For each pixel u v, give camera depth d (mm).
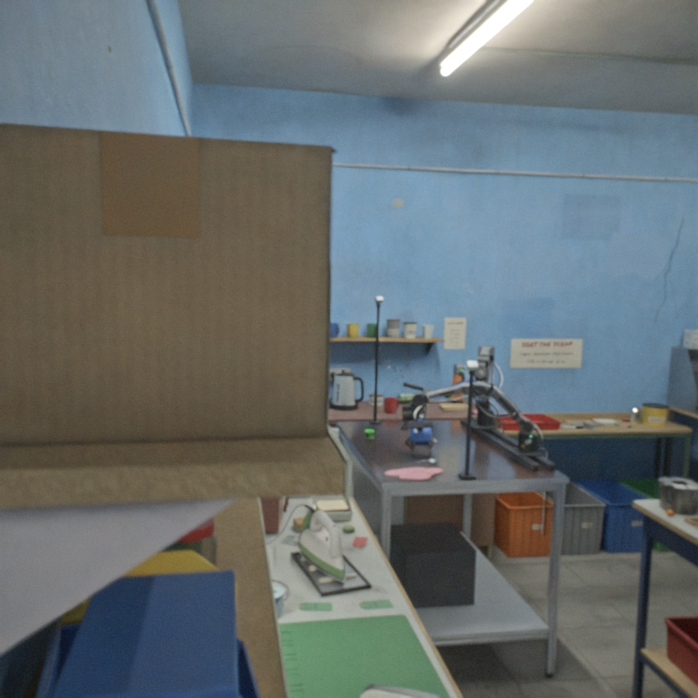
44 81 732
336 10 2925
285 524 2241
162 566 796
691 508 2692
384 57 3548
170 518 424
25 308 348
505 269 4622
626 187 4698
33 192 342
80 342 355
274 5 2889
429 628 2989
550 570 3016
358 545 2280
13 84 626
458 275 4571
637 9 2865
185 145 353
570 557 4336
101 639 436
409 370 4594
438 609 3156
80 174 345
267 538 2322
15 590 413
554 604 3023
